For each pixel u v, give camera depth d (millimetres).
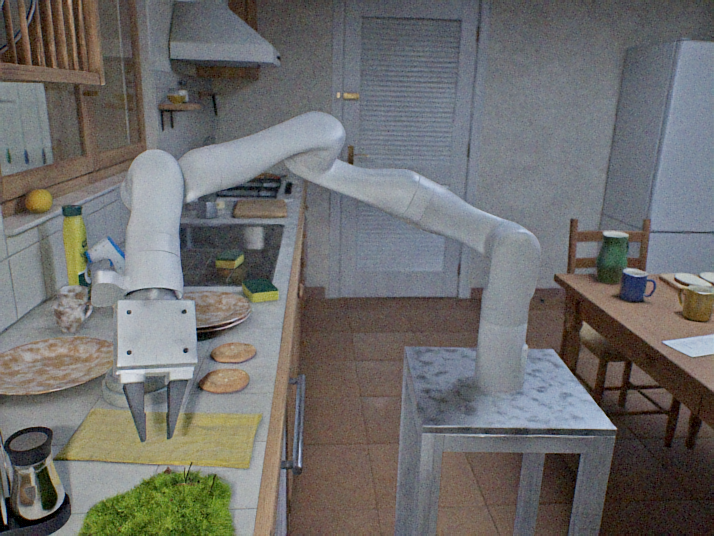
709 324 1794
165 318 721
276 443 870
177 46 2634
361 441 2448
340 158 3894
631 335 1727
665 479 2260
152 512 630
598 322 2067
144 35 2338
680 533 1975
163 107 2451
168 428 694
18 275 1304
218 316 1321
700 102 3344
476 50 3775
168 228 765
